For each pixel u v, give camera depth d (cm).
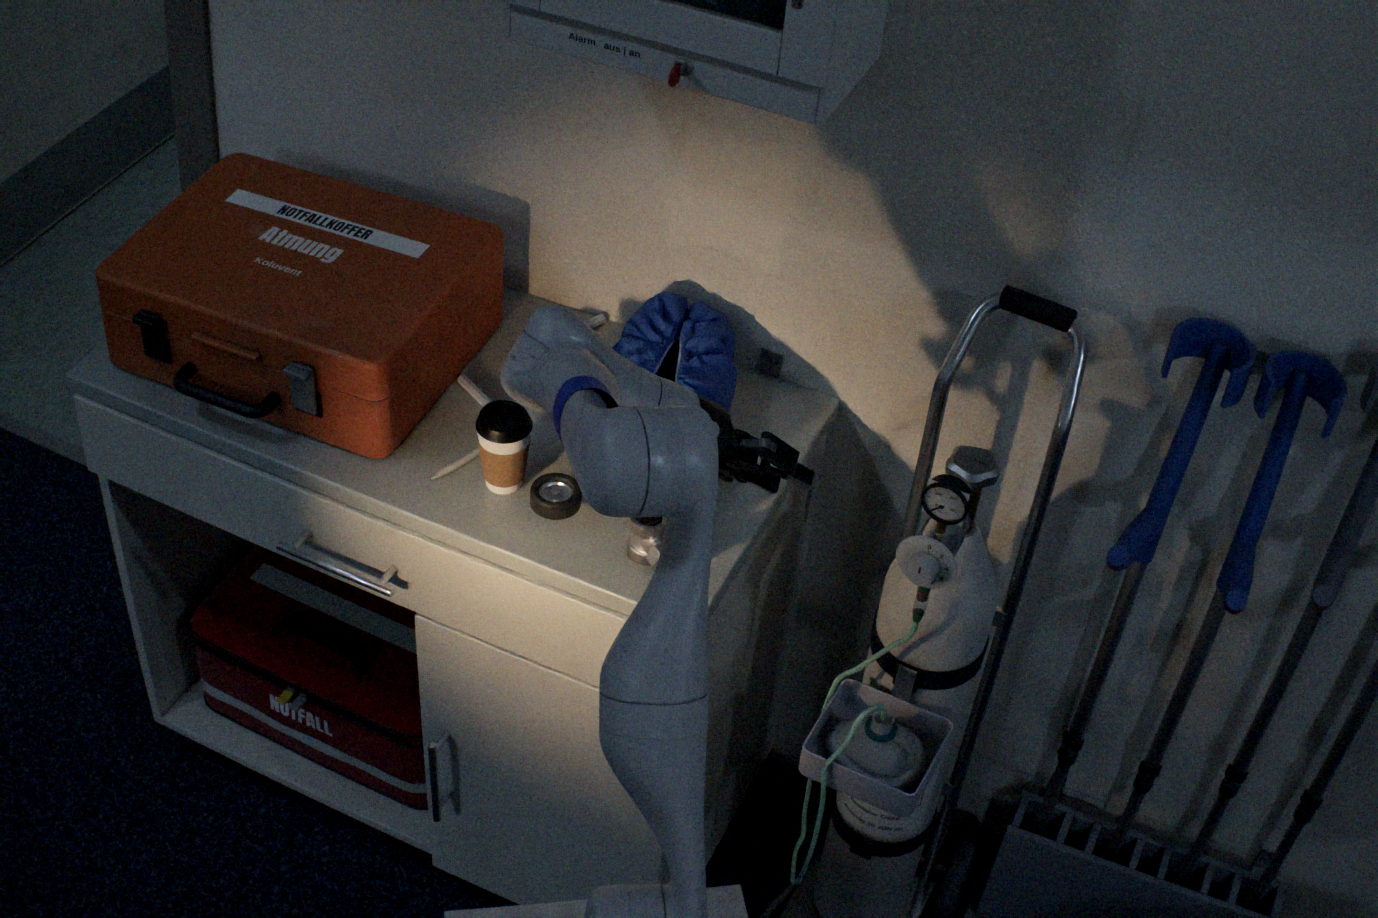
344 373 196.1
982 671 240.7
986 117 187.6
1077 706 224.9
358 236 212.7
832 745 203.6
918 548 184.5
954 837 263.9
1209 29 169.6
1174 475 195.5
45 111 353.2
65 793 256.4
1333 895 238.8
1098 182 186.6
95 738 265.6
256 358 199.1
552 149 215.9
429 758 220.0
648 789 140.0
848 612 244.6
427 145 224.0
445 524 197.6
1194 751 232.9
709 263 216.8
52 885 243.0
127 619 285.8
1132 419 204.1
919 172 195.8
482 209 226.9
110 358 212.3
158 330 202.7
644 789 140.1
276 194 218.7
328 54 221.2
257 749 257.3
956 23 182.0
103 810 255.0
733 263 215.2
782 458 177.6
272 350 198.6
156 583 246.2
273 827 256.9
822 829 259.9
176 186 387.3
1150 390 200.4
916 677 203.4
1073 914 245.6
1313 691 217.3
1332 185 174.0
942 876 261.5
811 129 198.3
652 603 140.5
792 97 174.3
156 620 249.4
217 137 239.3
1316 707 218.7
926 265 203.3
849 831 229.1
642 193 214.3
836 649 250.3
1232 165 178.0
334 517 204.3
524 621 200.8
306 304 201.4
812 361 219.5
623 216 217.8
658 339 212.7
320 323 198.9
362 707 241.9
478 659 209.4
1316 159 173.1
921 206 198.5
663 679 138.5
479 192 225.3
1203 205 182.6
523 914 178.4
